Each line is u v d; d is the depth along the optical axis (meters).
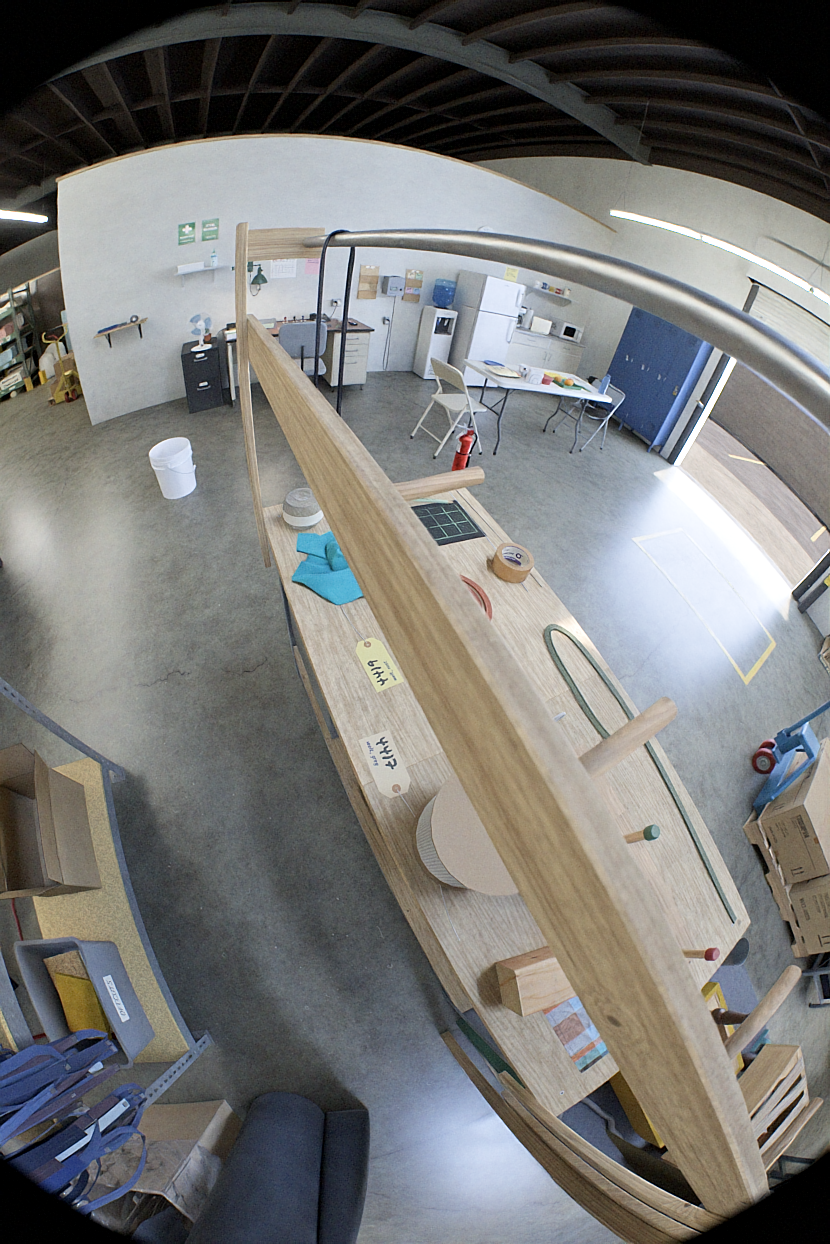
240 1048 0.764
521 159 3.149
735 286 2.163
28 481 2.320
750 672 2.231
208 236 2.002
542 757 0.139
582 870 0.124
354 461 0.235
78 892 0.831
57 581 1.772
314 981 1.004
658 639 2.229
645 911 0.105
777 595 3.033
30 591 1.690
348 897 1.221
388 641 0.262
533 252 0.149
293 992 0.962
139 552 1.997
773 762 1.604
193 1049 0.630
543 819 0.143
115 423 2.979
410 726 0.716
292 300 3.047
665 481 3.859
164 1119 0.361
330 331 2.992
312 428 0.292
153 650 1.658
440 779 0.665
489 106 1.729
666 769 0.728
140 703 1.495
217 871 1.181
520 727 0.146
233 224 2.009
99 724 1.389
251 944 1.044
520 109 1.524
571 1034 0.392
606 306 4.025
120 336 2.394
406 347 4.117
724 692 2.069
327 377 3.590
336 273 2.958
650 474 3.852
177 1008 0.740
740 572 3.052
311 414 0.284
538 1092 0.316
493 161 3.586
